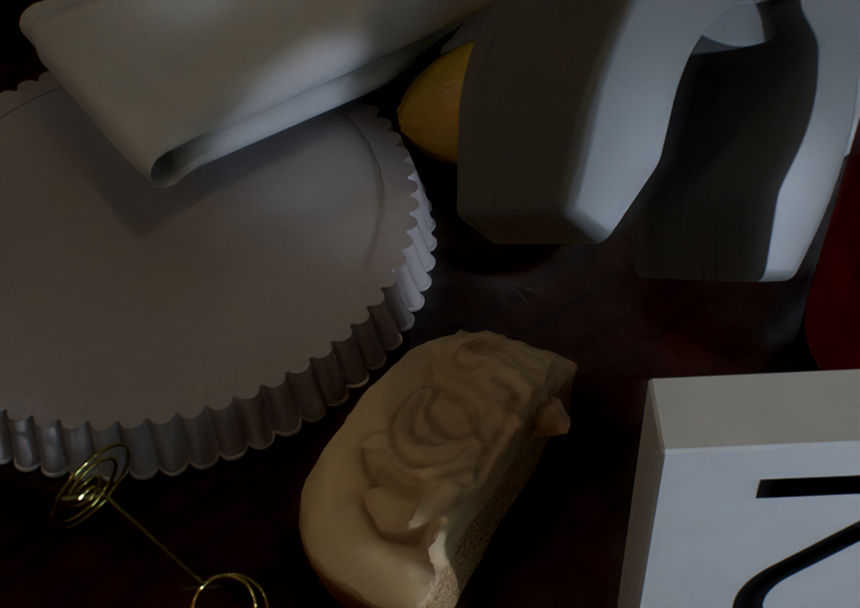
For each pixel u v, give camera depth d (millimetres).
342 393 516
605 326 540
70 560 476
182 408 489
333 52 552
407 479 437
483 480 433
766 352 527
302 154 582
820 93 375
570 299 551
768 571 390
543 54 369
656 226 424
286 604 461
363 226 551
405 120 587
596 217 351
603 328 539
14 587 470
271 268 537
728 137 403
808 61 376
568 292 553
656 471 354
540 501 485
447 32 604
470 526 449
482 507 453
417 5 565
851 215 458
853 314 473
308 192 566
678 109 427
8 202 570
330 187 567
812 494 360
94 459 498
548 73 364
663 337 535
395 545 435
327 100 574
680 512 365
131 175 578
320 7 569
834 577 394
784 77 385
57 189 574
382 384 486
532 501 485
